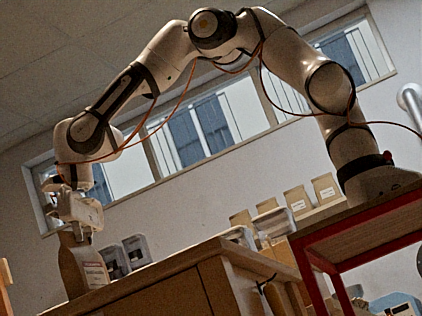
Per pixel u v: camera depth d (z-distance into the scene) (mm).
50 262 6199
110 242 6089
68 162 2739
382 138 5653
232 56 2739
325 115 2601
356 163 2488
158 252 5971
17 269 6266
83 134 2650
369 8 5832
